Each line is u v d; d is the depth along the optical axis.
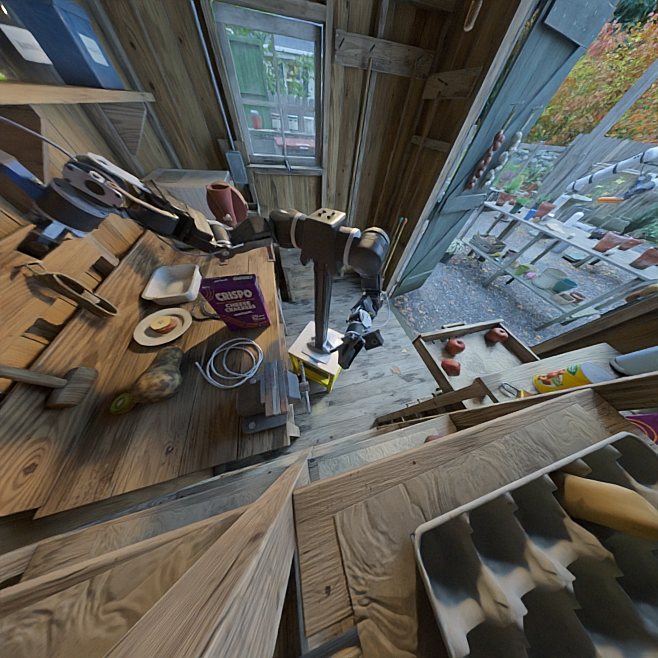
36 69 0.504
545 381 0.437
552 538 0.137
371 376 1.489
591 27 0.807
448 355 0.745
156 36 0.813
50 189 0.242
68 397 0.371
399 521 0.148
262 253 0.969
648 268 1.407
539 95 0.948
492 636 0.112
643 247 3.880
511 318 2.088
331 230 0.424
